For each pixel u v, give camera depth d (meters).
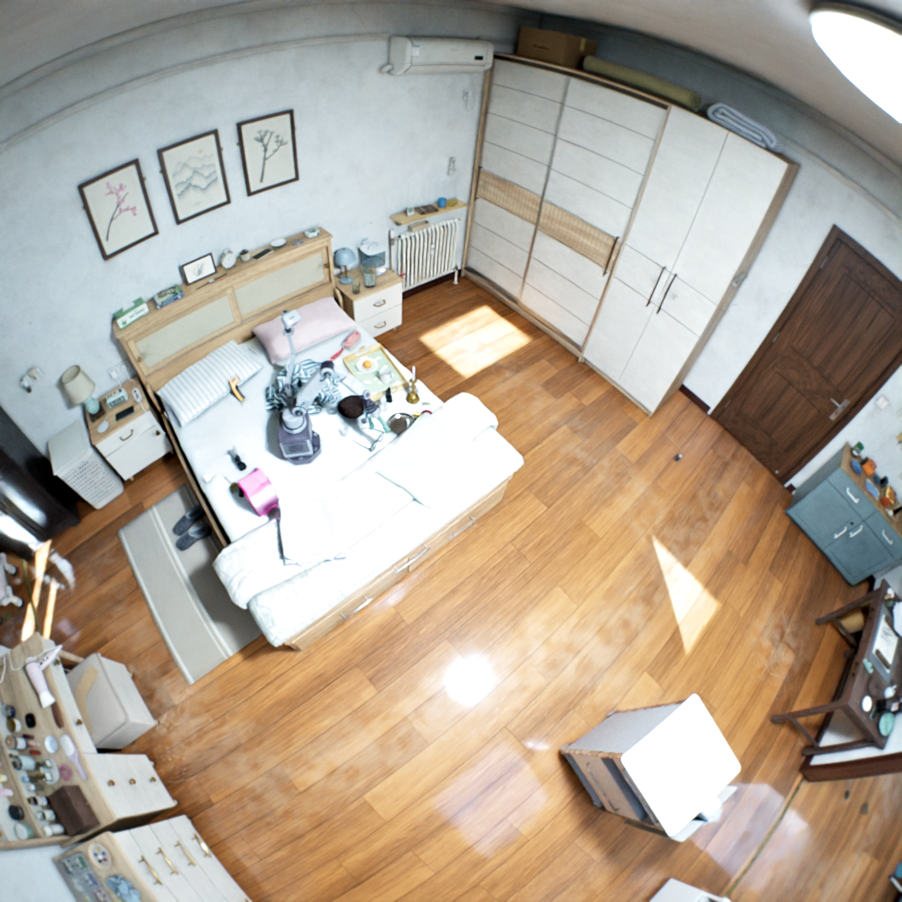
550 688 2.238
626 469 3.142
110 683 1.599
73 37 0.602
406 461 2.227
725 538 2.862
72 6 0.302
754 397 3.104
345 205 2.884
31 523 2.086
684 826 1.207
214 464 2.273
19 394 1.896
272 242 2.662
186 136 1.740
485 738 2.061
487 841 1.718
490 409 3.351
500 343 3.798
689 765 1.276
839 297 2.087
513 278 3.874
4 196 1.146
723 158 1.832
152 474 2.770
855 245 1.784
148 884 0.846
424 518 2.143
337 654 2.262
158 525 2.553
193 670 2.076
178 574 2.389
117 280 2.042
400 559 2.246
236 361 2.570
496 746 2.038
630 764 1.293
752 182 1.784
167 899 0.853
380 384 2.680
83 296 1.922
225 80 1.630
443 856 1.657
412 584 2.541
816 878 1.258
